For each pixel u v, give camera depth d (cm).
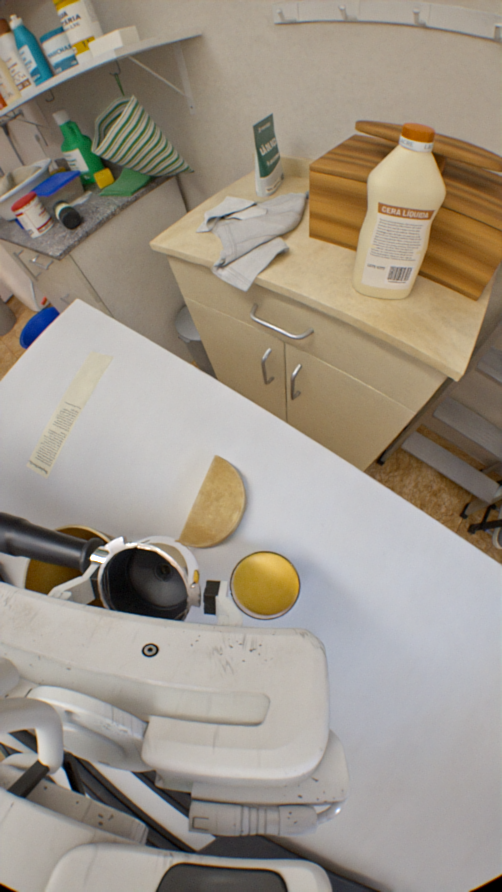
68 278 85.4
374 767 25.6
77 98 64.7
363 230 33.4
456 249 34.5
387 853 18.4
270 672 10.8
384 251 33.6
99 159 81.9
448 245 34.8
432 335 37.9
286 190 57.6
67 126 67.7
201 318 77.1
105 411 52.7
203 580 39.6
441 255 36.9
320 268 45.6
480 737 24.1
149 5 31.2
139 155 57.6
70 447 51.1
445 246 35.3
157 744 7.3
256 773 6.6
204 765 6.8
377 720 28.6
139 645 11.7
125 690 9.5
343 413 71.7
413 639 32.2
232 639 12.6
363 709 29.6
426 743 25.7
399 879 15.5
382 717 28.6
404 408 53.7
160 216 87.6
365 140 39.2
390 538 38.0
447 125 32.8
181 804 24.6
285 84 41.3
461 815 19.0
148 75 50.2
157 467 47.1
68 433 52.2
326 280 44.3
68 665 10.2
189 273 61.5
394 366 46.4
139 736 7.5
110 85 56.5
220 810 5.8
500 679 27.0
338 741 8.3
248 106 49.8
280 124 50.8
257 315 60.2
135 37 32.0
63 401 55.4
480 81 23.1
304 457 44.2
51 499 47.7
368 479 41.5
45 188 77.0
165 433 49.1
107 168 91.1
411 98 32.2
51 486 48.7
